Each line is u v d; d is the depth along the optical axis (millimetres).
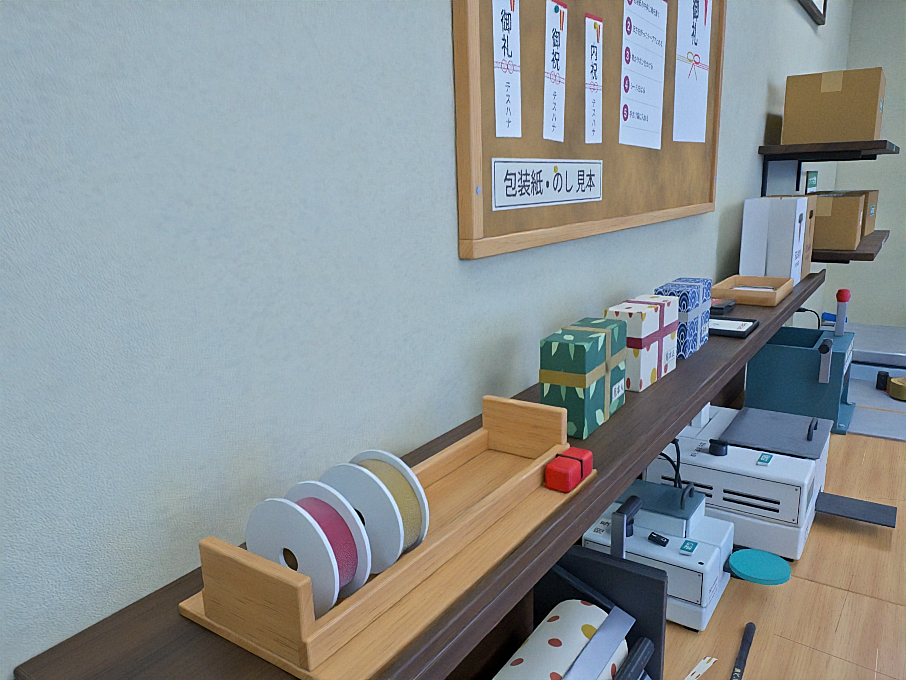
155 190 425
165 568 460
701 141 1354
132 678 372
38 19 360
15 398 371
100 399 410
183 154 438
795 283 1593
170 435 452
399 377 650
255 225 491
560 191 862
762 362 1672
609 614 797
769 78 1873
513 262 808
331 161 546
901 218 3287
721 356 991
